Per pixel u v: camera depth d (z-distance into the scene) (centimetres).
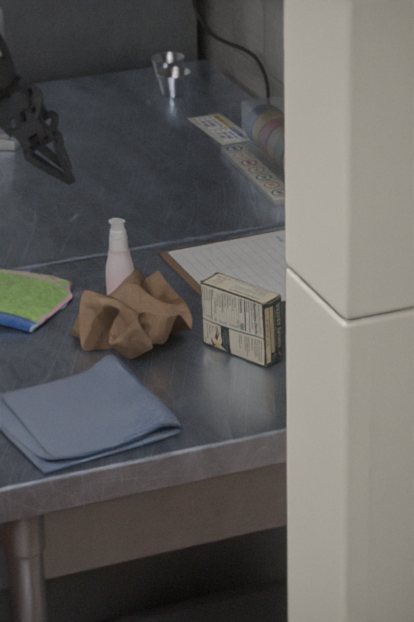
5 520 201.5
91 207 272.9
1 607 275.3
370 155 46.9
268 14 319.8
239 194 276.2
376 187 47.3
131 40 337.8
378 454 50.8
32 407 213.6
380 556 52.3
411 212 48.0
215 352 228.3
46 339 232.9
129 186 280.3
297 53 48.5
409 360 49.9
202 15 352.5
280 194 272.3
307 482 53.5
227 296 224.2
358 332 48.9
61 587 277.7
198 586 287.0
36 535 206.6
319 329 50.5
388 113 46.5
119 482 204.9
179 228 264.8
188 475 207.9
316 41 47.1
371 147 46.8
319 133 48.0
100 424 209.6
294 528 55.3
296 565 55.7
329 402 50.7
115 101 316.9
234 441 208.4
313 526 53.7
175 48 341.6
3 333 234.8
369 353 49.3
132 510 217.6
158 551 221.4
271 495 224.1
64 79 328.6
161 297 234.0
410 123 46.9
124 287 233.0
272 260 252.7
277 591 278.0
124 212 270.8
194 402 216.5
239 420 212.3
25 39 330.4
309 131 48.6
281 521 226.3
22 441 206.9
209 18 349.0
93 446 205.5
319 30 46.8
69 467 203.5
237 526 224.1
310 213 49.6
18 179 284.2
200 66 333.5
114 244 235.5
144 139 299.1
